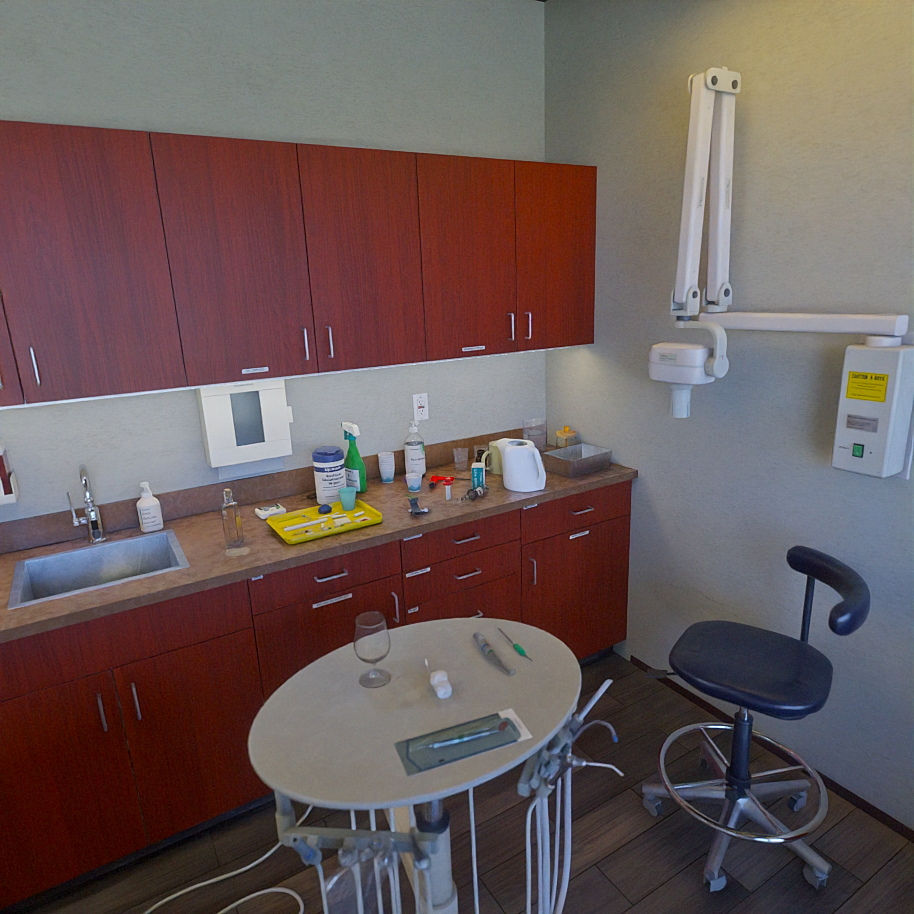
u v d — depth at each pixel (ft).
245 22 6.741
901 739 6.117
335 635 6.703
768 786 6.386
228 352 6.306
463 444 9.252
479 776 3.571
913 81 5.146
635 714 8.155
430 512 7.228
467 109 8.264
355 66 7.420
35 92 5.959
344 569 6.578
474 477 7.864
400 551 6.932
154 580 5.778
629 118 7.640
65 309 5.528
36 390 5.539
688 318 6.520
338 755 3.783
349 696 4.329
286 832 3.855
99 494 6.937
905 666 5.971
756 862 6.036
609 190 8.101
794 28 5.859
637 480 8.540
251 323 6.364
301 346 6.676
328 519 7.103
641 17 7.255
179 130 6.628
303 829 3.870
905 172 5.300
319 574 6.459
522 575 7.926
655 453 8.185
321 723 4.070
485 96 8.359
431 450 8.987
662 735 7.761
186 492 7.363
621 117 7.741
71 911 5.831
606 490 8.401
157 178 5.686
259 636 6.256
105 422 6.825
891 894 5.674
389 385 8.491
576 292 8.453
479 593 7.620
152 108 6.465
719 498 7.453
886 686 6.154
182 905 5.845
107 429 6.848
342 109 7.443
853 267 5.771
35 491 6.618
